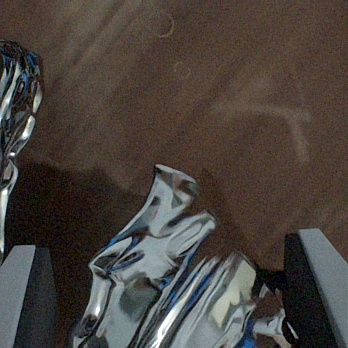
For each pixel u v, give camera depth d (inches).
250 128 4.96
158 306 3.69
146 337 3.57
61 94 5.14
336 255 3.66
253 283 3.72
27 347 3.16
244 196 5.05
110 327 3.71
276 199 5.02
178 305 3.59
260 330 3.53
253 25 4.82
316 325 3.22
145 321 3.67
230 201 5.08
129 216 5.23
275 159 4.97
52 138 5.22
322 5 4.72
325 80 4.81
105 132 5.14
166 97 5.02
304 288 3.48
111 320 3.73
